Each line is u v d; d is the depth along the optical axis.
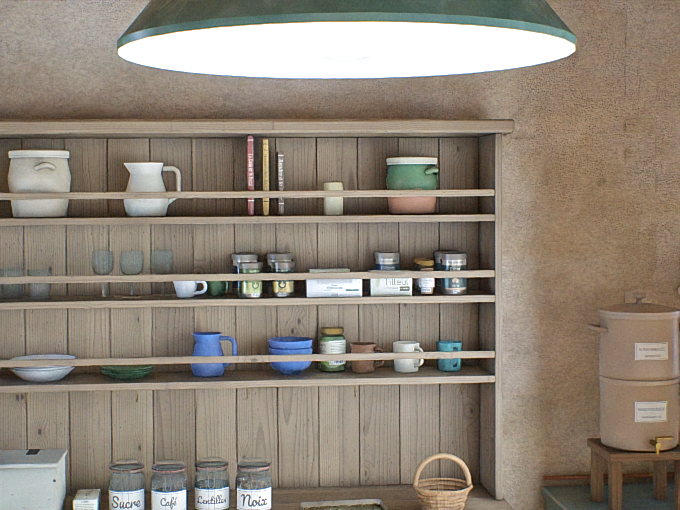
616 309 3.480
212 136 3.610
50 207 3.471
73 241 3.654
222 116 3.723
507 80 3.799
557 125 3.813
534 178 3.815
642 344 3.427
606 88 3.827
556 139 3.820
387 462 3.771
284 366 3.563
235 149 3.686
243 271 3.502
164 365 3.695
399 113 3.773
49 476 3.250
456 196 3.754
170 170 3.592
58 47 3.664
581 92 3.819
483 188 3.696
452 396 3.781
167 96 3.702
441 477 3.789
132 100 3.692
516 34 0.839
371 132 3.461
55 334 3.661
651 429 3.438
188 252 3.687
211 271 3.696
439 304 3.766
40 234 3.644
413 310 3.758
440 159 3.745
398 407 3.767
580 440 3.859
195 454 3.751
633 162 3.844
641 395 3.435
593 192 3.838
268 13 0.643
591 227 3.847
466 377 3.555
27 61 3.664
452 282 3.566
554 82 3.817
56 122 3.373
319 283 3.520
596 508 3.552
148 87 3.699
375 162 3.727
